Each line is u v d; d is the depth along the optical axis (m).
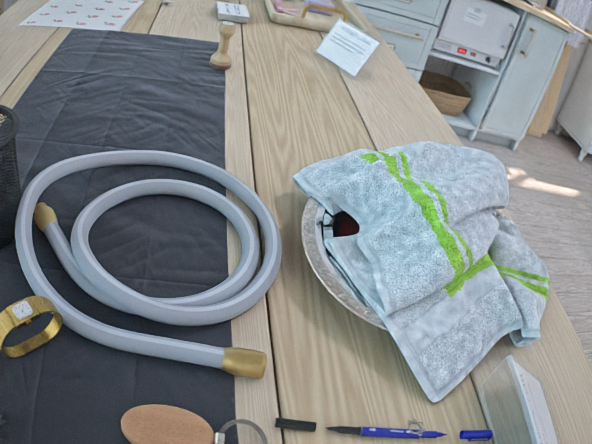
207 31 0.843
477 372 0.384
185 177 0.493
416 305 0.377
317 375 0.350
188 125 0.572
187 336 0.348
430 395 0.348
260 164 0.546
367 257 0.408
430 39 2.148
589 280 1.850
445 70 2.803
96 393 0.290
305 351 0.365
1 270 0.341
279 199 0.504
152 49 0.726
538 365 0.403
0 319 0.269
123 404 0.291
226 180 0.486
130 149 0.507
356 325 0.398
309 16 1.051
